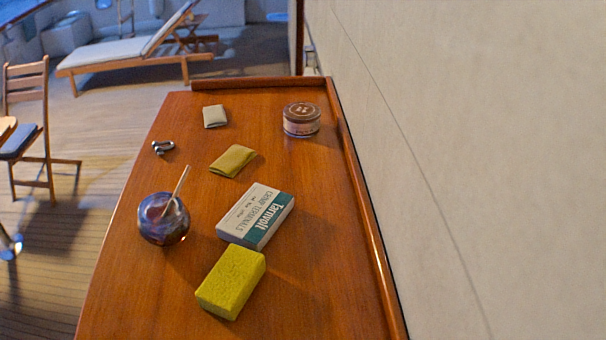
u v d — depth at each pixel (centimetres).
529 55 22.2
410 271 51.4
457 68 34.2
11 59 333.7
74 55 313.1
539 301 21.1
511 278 25.2
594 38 15.2
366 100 76.0
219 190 80.6
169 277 61.4
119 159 234.1
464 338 33.2
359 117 83.4
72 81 301.1
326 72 134.0
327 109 110.2
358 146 85.6
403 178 54.7
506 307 25.4
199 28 467.7
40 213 187.2
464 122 33.7
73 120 277.2
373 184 72.9
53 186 192.6
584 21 15.7
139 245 66.7
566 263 18.7
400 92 52.6
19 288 141.7
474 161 32.1
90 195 203.8
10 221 178.4
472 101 31.8
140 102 299.7
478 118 30.9
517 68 24.0
